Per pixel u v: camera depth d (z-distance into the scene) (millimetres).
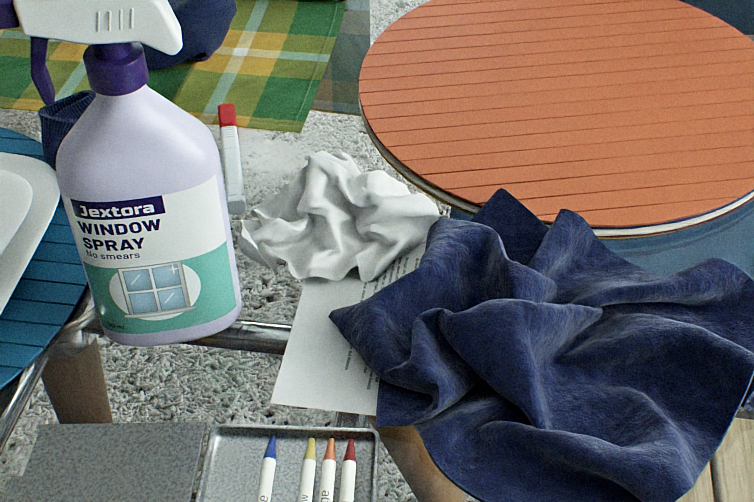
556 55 909
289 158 828
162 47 537
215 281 647
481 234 701
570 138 815
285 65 933
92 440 609
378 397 632
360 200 726
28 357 665
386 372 623
